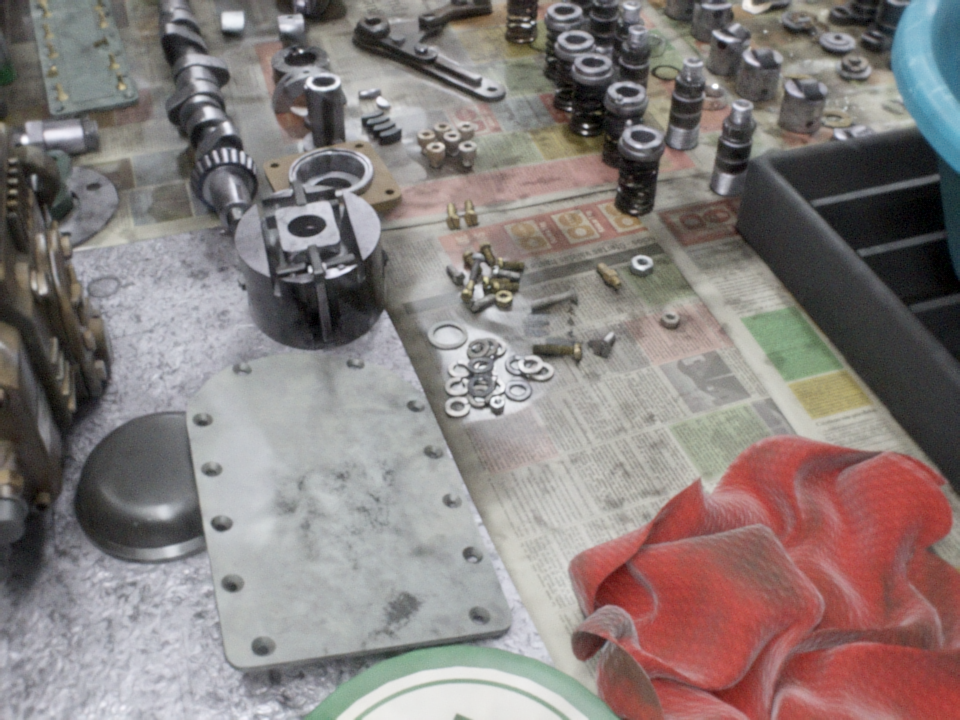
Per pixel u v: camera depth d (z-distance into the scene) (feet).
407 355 2.079
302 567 1.627
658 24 3.078
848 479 1.755
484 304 2.172
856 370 2.043
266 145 2.611
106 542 1.729
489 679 1.220
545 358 2.069
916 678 1.528
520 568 1.718
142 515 1.695
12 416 1.559
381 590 1.626
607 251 2.312
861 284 1.965
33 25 3.068
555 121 2.694
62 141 2.523
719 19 2.956
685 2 3.061
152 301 2.194
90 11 3.096
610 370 2.044
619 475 1.856
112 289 2.222
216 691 1.562
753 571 1.570
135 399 1.992
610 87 2.463
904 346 1.882
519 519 1.788
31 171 1.933
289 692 1.562
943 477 1.856
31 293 1.657
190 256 2.302
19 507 1.511
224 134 2.352
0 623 1.643
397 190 2.369
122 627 1.639
